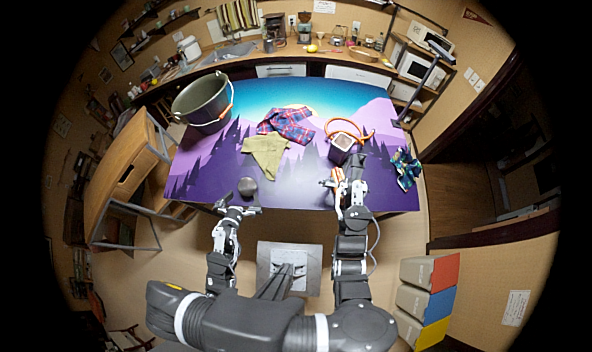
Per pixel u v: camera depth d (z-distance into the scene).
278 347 0.107
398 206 0.614
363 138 0.681
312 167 0.666
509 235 0.324
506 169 1.409
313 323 0.154
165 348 0.526
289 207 0.615
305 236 1.327
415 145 1.573
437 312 0.611
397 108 1.698
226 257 0.377
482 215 1.323
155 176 0.990
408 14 0.515
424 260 0.891
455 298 0.643
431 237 1.287
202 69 0.870
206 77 0.588
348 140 0.604
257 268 0.814
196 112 0.528
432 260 0.799
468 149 1.691
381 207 0.613
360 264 0.347
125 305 0.864
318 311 1.114
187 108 0.629
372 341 0.113
